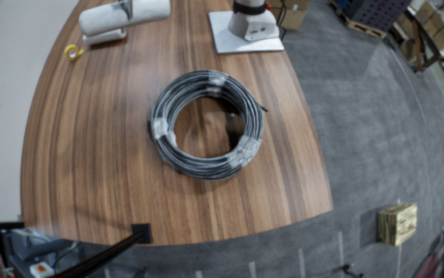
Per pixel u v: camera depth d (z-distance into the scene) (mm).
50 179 436
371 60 1842
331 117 1521
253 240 1188
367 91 1650
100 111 517
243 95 437
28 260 476
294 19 1733
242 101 441
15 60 395
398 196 1245
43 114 514
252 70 570
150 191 444
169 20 657
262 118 443
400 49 2080
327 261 1099
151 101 528
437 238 919
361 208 1238
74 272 136
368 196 1270
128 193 439
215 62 578
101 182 445
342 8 1976
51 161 456
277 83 556
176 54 590
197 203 438
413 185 1269
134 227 400
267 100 534
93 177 448
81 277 144
